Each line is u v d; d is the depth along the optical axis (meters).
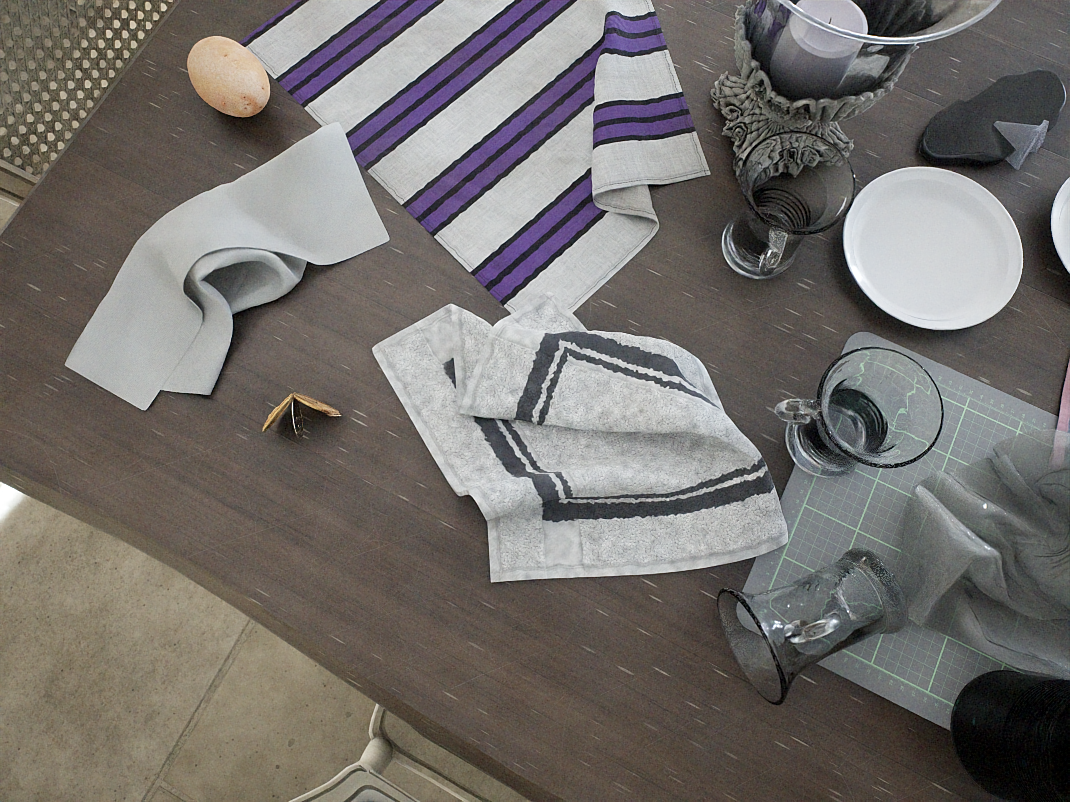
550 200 0.771
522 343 0.701
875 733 0.644
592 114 0.797
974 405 0.715
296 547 0.683
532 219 0.766
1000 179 0.779
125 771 1.323
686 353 0.714
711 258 0.756
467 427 0.708
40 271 0.752
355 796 0.759
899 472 0.699
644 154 0.777
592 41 0.820
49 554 1.418
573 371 0.699
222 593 0.681
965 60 0.816
